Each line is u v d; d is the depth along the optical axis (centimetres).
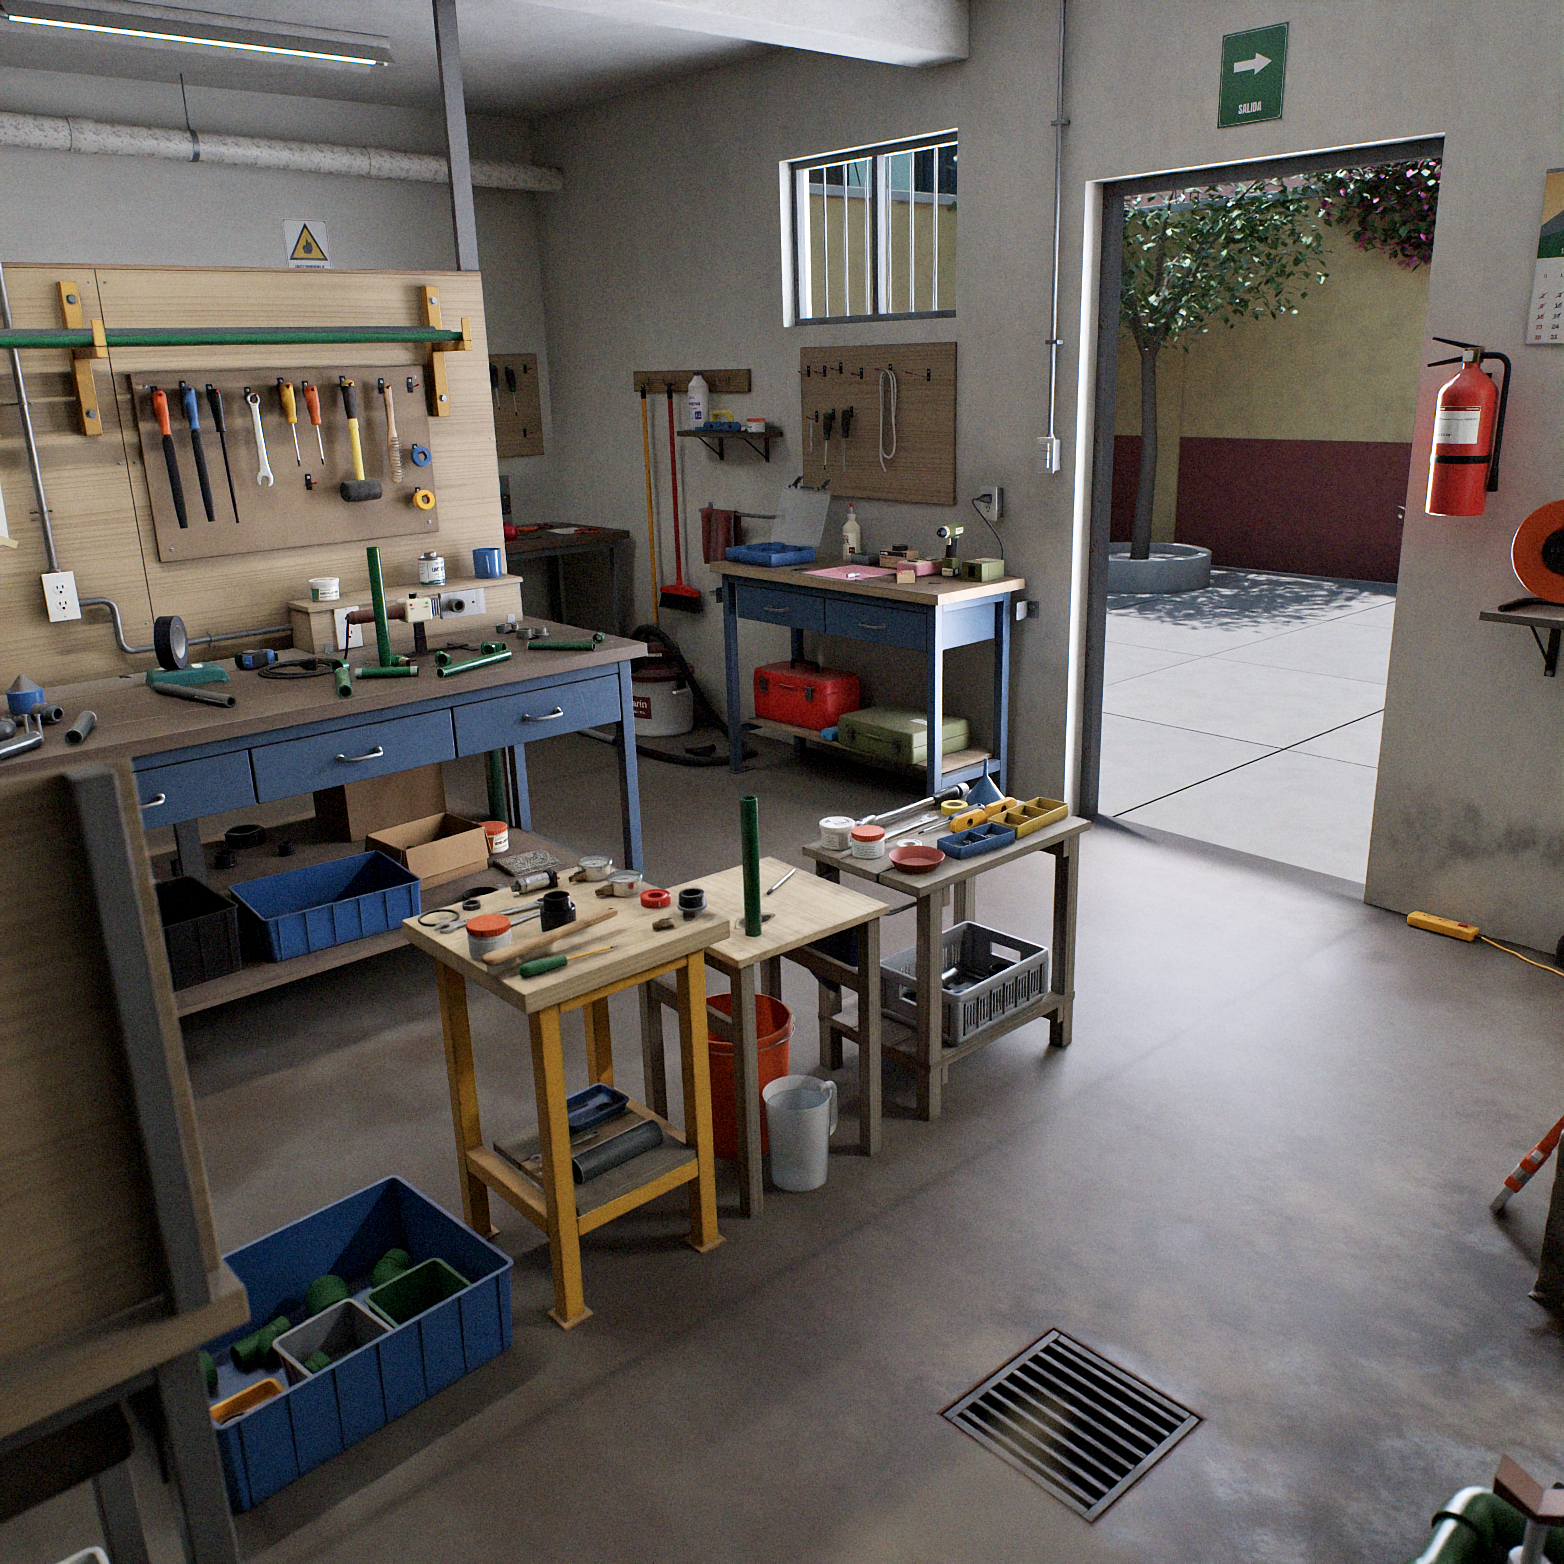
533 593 683.8
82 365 319.6
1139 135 402.7
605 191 599.1
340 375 363.0
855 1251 252.6
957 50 437.2
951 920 399.1
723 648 607.2
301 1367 213.9
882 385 496.4
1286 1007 340.8
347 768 316.7
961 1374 221.4
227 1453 193.9
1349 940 377.9
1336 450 941.1
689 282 570.1
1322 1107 295.7
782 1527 193.3
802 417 534.3
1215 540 1025.8
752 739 595.6
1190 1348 225.6
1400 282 885.1
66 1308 109.1
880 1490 199.2
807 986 359.9
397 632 374.5
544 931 233.3
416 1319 212.7
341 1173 282.0
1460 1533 181.2
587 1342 231.1
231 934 323.7
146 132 504.2
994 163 443.1
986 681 494.6
